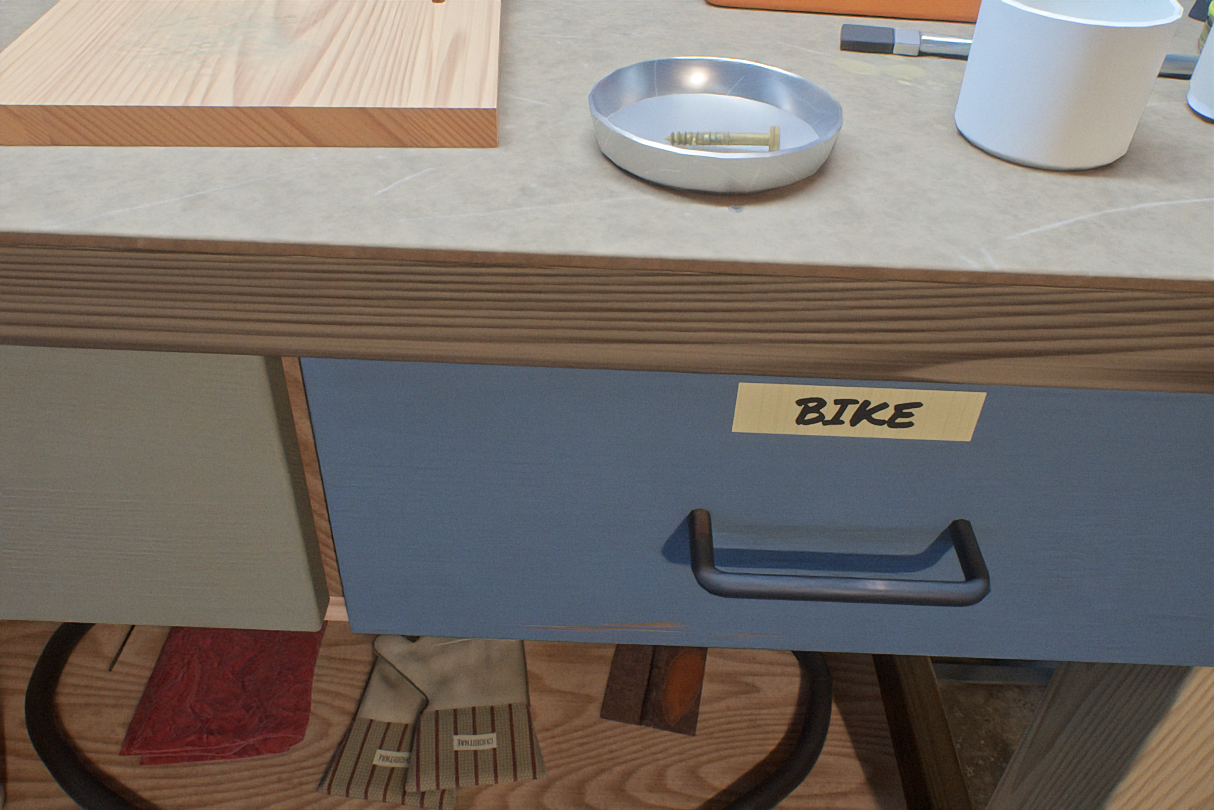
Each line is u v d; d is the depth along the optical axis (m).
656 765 0.886
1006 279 0.293
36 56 0.357
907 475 0.371
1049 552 0.394
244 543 0.401
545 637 0.433
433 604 0.421
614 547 0.398
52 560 0.410
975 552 0.370
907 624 0.423
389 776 0.854
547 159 0.337
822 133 0.346
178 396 0.355
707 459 0.368
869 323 0.304
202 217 0.298
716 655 0.981
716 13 0.465
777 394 0.348
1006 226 0.311
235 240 0.291
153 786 0.854
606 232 0.300
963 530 0.379
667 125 0.356
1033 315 0.301
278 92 0.339
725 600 0.416
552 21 0.449
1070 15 0.364
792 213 0.313
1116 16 0.355
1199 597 0.408
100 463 0.376
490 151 0.341
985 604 0.414
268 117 0.332
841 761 0.895
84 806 0.823
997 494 0.376
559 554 0.401
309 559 0.412
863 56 0.427
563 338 0.310
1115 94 0.325
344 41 0.379
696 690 0.946
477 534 0.395
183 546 0.403
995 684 1.264
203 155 0.331
